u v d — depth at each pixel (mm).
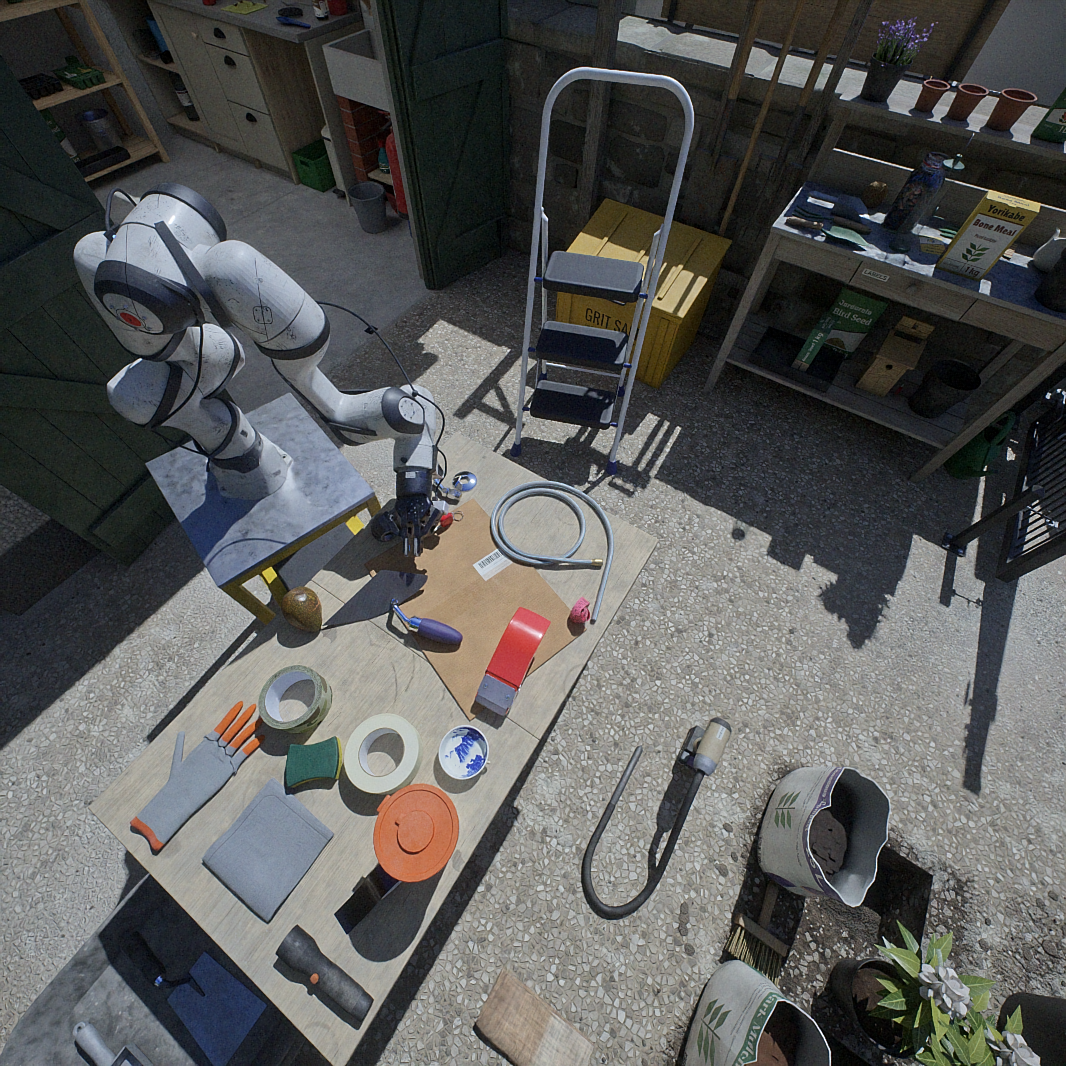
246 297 681
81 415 1649
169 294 646
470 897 1478
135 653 1835
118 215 3376
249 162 3799
